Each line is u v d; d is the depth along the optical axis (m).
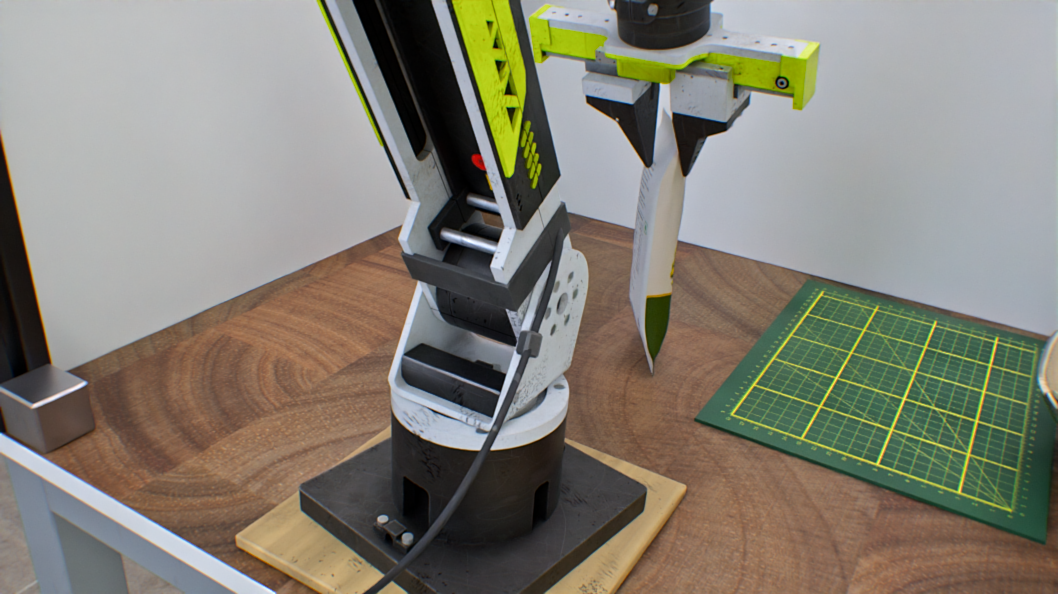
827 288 0.817
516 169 0.357
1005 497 0.541
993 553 0.497
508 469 0.425
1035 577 0.481
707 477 0.545
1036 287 0.750
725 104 0.511
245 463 0.529
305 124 0.744
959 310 0.790
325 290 0.753
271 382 0.614
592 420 0.595
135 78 0.592
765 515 0.515
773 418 0.607
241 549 0.463
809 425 0.601
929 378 0.672
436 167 0.405
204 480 0.512
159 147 0.625
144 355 0.637
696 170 0.874
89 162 0.581
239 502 0.497
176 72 0.619
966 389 0.660
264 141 0.709
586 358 0.673
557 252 0.407
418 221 0.405
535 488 0.441
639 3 0.477
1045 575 0.483
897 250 0.800
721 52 0.503
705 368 0.670
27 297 0.528
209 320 0.691
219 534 0.472
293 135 0.735
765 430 0.592
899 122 0.759
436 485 0.430
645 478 0.526
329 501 0.466
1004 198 0.738
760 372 0.664
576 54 0.563
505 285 0.385
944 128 0.742
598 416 0.600
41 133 0.547
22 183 0.546
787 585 0.463
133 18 0.579
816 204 0.823
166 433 0.552
